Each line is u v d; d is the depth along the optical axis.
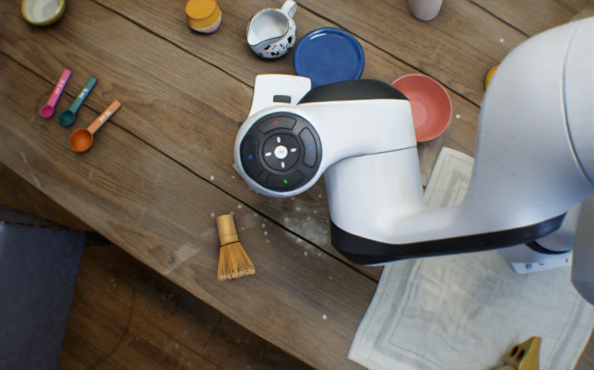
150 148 0.889
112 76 0.908
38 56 0.918
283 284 0.855
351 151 0.454
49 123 0.900
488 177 0.328
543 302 0.838
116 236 0.871
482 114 0.319
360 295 0.849
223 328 1.629
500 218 0.336
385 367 0.832
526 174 0.298
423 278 0.849
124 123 0.896
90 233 1.418
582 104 0.246
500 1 0.910
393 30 0.906
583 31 0.256
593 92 0.240
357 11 0.912
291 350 0.840
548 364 0.824
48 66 0.914
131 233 0.871
